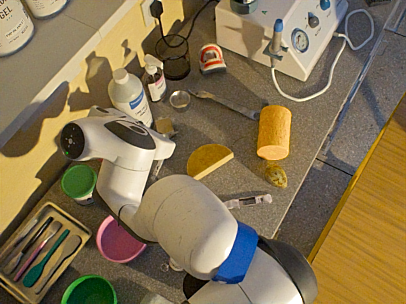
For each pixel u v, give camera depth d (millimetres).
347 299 983
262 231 1019
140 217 646
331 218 1799
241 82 1242
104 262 999
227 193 1072
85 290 955
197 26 1360
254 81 1242
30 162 1010
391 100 2239
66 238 1030
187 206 559
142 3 1120
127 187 794
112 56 1117
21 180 1010
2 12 605
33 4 669
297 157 1113
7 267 992
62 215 1056
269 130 1065
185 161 1122
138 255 959
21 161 980
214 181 1089
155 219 586
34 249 1020
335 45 1296
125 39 1135
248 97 1215
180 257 539
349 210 1089
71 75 998
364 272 1011
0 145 602
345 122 2185
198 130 1167
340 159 2082
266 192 1068
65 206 1073
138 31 1174
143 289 965
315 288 553
